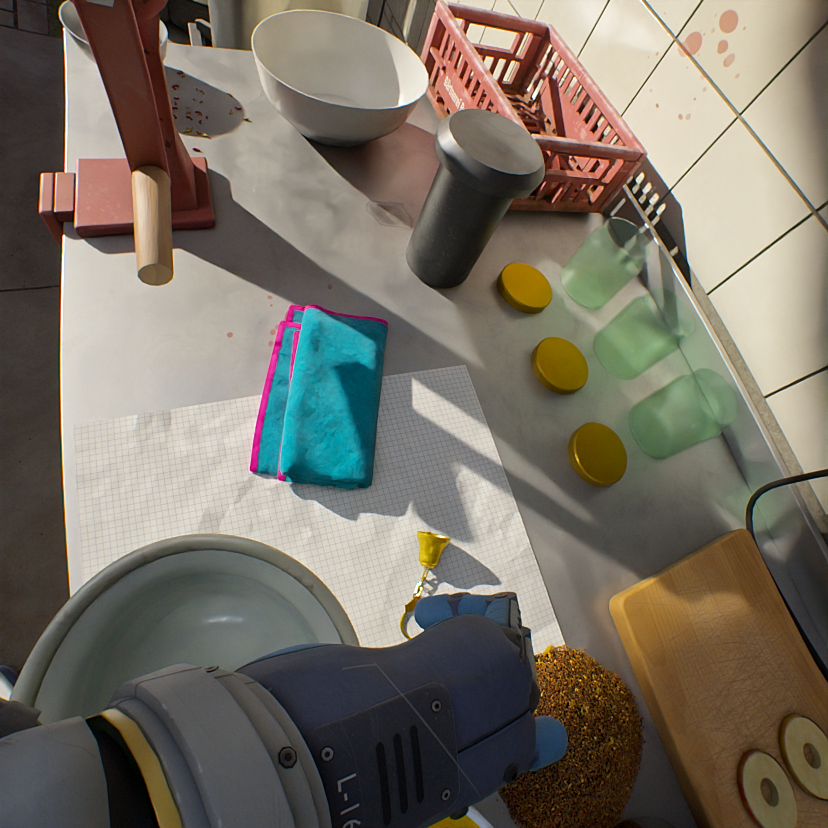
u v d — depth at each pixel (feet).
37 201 4.397
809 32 1.366
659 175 1.947
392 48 1.809
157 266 0.937
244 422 1.241
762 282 1.629
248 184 1.589
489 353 1.585
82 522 1.020
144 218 0.964
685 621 1.315
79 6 0.726
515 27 2.016
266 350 1.349
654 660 1.235
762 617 1.405
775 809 1.139
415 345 1.510
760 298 1.648
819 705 1.333
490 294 1.700
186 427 1.188
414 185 1.833
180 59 1.771
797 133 1.430
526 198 1.882
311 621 0.780
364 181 1.760
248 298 1.401
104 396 1.155
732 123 1.619
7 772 0.191
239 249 1.465
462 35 1.744
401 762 0.334
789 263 1.528
